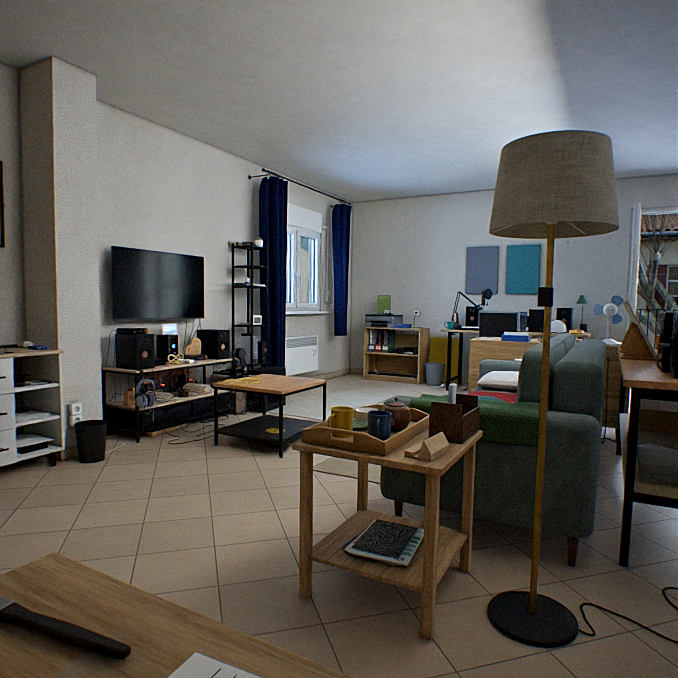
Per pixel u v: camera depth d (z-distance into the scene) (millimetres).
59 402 3046
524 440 1936
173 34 2729
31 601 388
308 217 6242
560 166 1345
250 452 3422
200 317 4521
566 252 5932
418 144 4587
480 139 4415
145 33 2718
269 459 3274
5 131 3093
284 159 5128
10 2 2417
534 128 4110
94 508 2443
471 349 4211
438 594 1757
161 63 3068
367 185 6206
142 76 3248
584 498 1864
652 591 1775
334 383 6476
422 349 6544
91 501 2529
